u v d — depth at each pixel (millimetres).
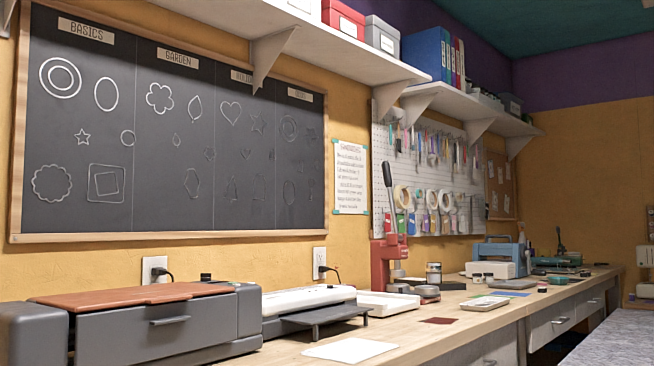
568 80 3376
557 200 3371
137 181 1257
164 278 1303
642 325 1833
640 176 3082
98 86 1193
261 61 1569
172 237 1317
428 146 2469
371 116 2088
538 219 3439
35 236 1058
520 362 1598
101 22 1201
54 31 1121
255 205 1565
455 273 2623
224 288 940
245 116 1555
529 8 2759
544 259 2916
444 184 2583
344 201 1938
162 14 1355
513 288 1933
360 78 2017
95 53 1192
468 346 1256
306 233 1733
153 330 811
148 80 1298
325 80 1898
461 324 1272
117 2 1255
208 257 1425
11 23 1063
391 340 1101
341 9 1618
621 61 3187
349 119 2005
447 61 2257
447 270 2608
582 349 1488
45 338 693
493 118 2768
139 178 1262
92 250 1168
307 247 1760
